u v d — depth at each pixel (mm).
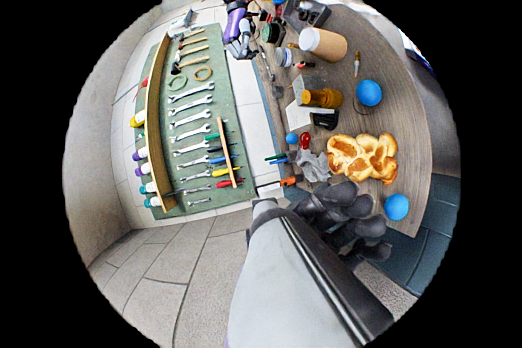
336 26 91
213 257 310
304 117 449
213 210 672
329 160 301
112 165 441
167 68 440
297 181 613
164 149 535
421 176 80
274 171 723
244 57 268
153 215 550
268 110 671
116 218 397
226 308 132
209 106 564
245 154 639
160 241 405
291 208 128
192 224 591
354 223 93
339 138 239
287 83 468
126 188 505
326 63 216
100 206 255
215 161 562
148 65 371
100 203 261
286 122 634
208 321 90
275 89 568
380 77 102
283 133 687
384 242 55
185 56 455
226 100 579
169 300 115
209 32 439
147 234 470
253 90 637
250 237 58
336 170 283
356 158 207
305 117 442
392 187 159
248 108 646
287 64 372
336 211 109
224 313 118
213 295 165
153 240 408
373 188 217
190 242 405
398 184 141
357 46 97
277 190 741
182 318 76
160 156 504
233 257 305
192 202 604
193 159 582
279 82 536
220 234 454
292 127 583
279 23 240
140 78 380
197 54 475
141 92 418
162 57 371
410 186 109
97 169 266
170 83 476
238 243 375
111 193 404
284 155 569
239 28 182
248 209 681
